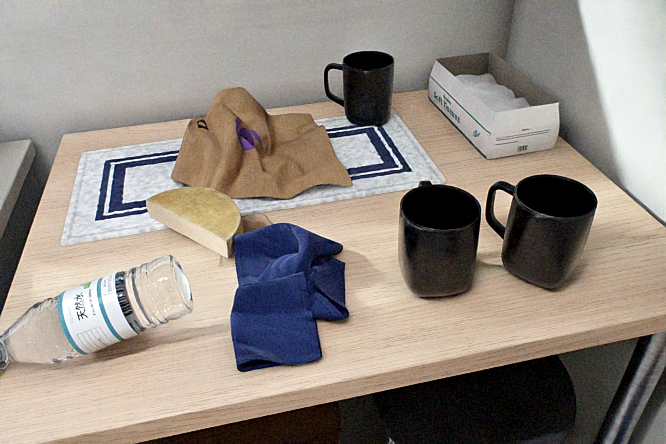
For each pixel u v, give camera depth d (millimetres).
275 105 1012
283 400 526
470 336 567
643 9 705
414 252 568
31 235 723
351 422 1306
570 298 605
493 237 692
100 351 565
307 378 532
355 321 588
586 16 814
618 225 704
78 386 532
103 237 711
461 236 550
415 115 963
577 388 995
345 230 712
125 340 576
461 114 889
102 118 956
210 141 781
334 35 962
